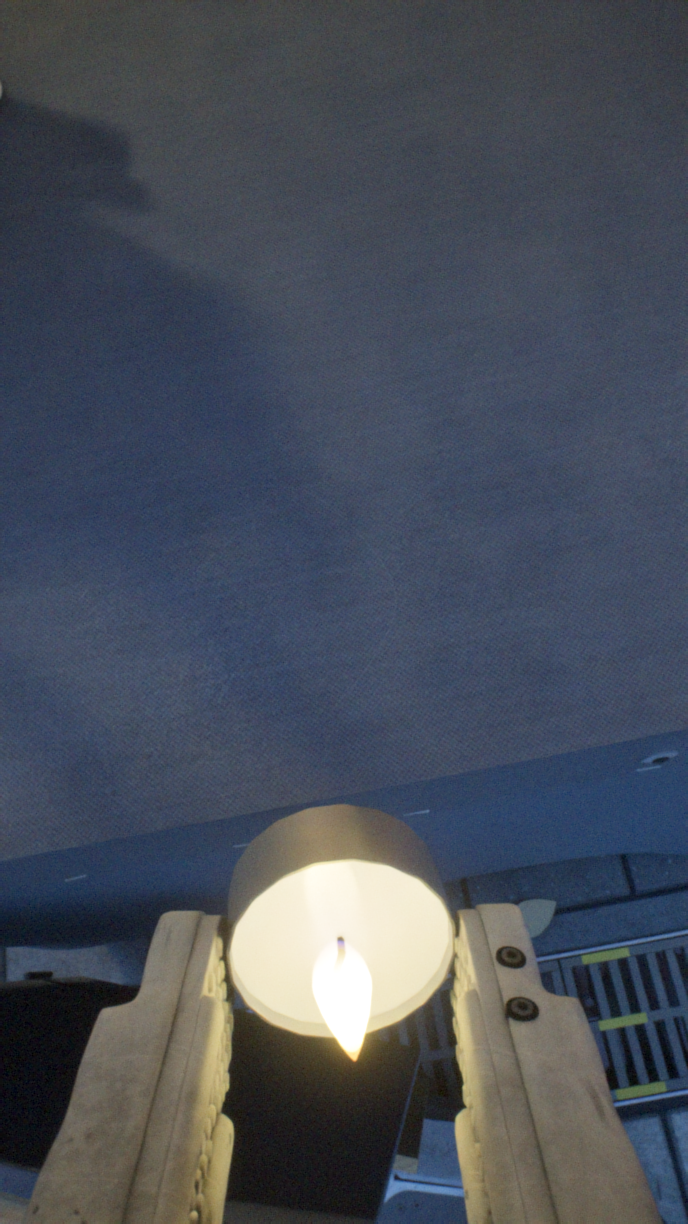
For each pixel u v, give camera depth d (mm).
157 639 331
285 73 439
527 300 369
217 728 315
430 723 307
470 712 306
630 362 351
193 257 400
